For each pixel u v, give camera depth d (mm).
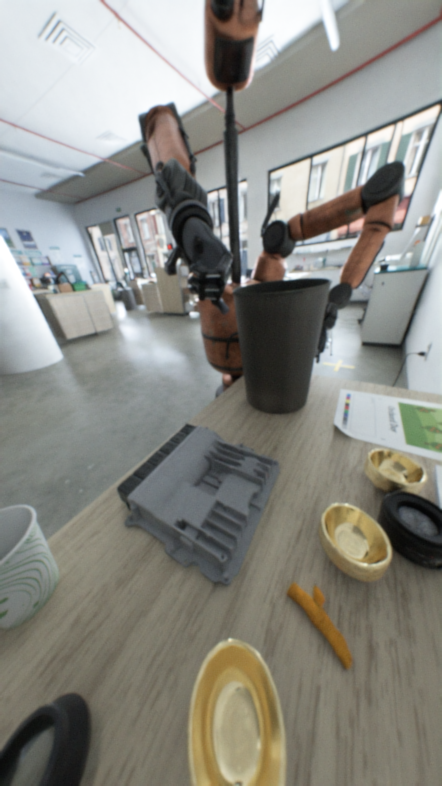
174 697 220
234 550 299
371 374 2506
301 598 255
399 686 218
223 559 272
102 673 237
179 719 212
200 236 310
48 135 6082
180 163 378
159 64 4312
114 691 227
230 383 1123
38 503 1433
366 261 687
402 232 5390
